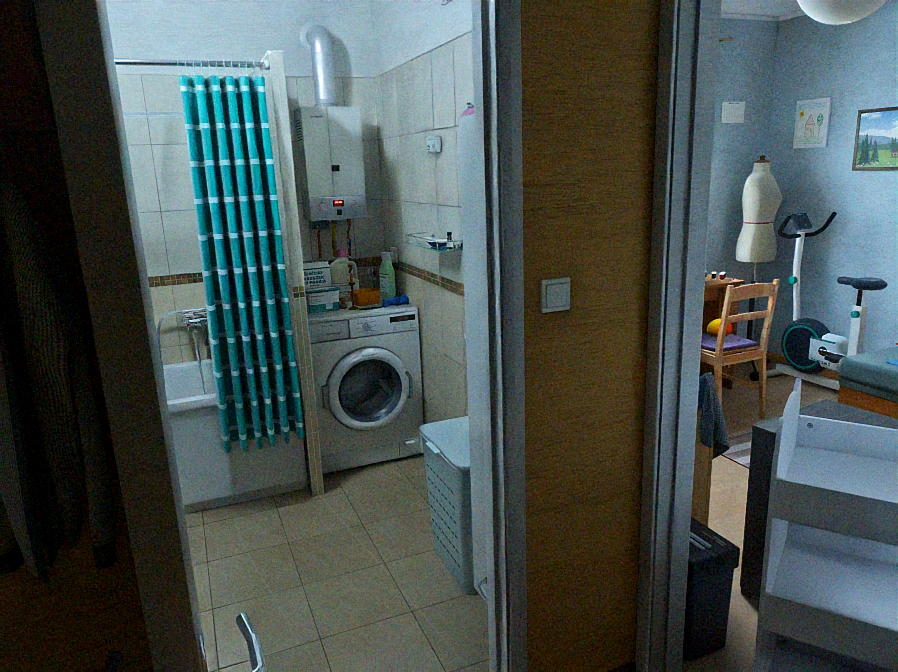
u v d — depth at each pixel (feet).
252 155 9.024
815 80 14.728
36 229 3.606
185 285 11.575
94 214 1.674
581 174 5.197
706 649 6.908
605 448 5.901
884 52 13.266
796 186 15.524
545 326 5.373
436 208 10.059
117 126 1.825
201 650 2.239
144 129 10.813
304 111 11.037
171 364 11.723
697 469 7.864
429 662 6.999
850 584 5.685
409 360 11.499
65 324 3.490
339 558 8.936
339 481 11.148
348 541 9.337
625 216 5.445
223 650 7.291
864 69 13.683
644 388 5.927
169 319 11.595
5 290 3.460
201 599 8.183
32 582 4.265
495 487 5.704
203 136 8.801
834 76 14.305
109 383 1.773
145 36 10.558
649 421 5.922
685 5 5.008
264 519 10.022
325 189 11.449
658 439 5.905
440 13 9.046
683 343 5.682
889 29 13.119
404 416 11.697
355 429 11.268
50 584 4.311
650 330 5.744
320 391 10.988
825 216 14.935
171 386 11.614
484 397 5.692
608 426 5.860
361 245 12.650
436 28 9.237
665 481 6.010
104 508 3.842
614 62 5.096
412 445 11.793
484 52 4.826
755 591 7.721
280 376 9.756
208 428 10.026
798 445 6.130
